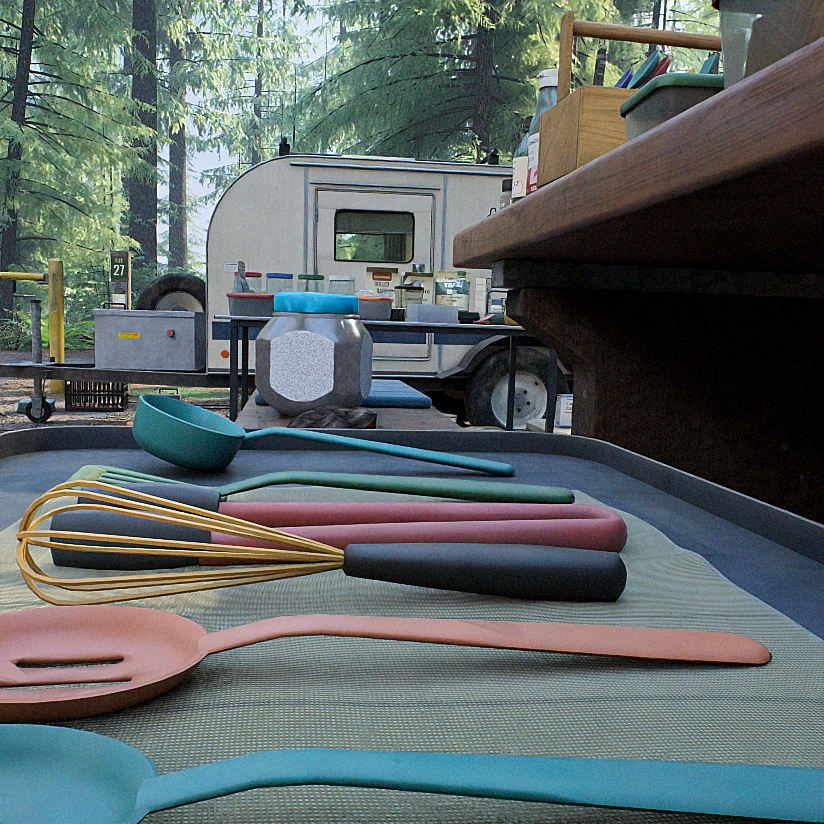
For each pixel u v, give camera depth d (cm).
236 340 265.2
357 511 44.1
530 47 1443.6
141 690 23.4
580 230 90.1
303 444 73.2
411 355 470.4
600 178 80.6
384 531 39.6
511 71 1617.0
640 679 27.3
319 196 453.0
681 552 42.4
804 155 48.7
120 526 36.7
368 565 33.3
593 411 135.1
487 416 458.6
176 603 33.2
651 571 39.8
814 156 48.7
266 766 17.9
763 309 136.8
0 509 48.0
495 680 26.8
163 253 2223.1
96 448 70.3
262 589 35.3
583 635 28.2
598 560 34.8
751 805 18.8
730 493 51.5
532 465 69.6
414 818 19.5
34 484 55.1
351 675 26.9
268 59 3107.7
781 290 138.4
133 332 489.2
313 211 453.8
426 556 33.6
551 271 132.7
